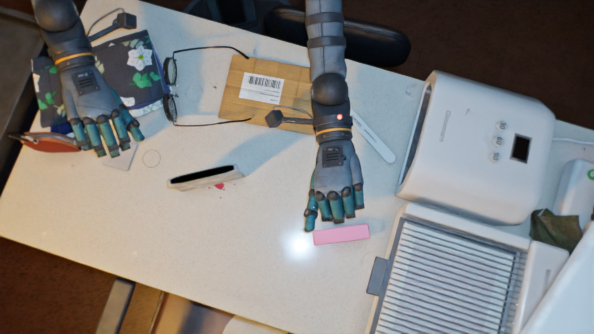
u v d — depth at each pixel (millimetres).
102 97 678
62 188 770
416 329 650
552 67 1613
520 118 679
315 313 726
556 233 689
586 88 1596
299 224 754
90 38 695
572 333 380
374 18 1657
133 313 1455
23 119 789
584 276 390
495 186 661
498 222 702
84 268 1485
